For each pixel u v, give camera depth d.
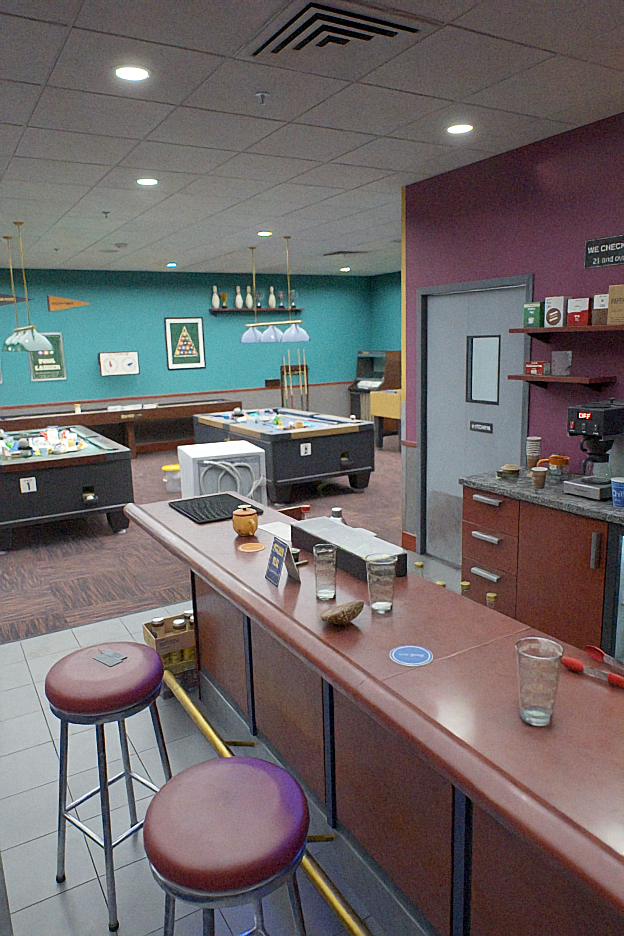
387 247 8.512
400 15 2.317
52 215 5.713
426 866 1.753
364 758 1.967
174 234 6.930
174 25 2.348
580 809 1.020
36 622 4.304
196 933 2.008
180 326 10.800
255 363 11.587
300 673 2.275
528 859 1.414
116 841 2.031
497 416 4.509
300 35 2.404
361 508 6.885
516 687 1.375
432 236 4.803
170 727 3.085
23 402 9.789
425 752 1.191
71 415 9.415
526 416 4.237
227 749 2.543
